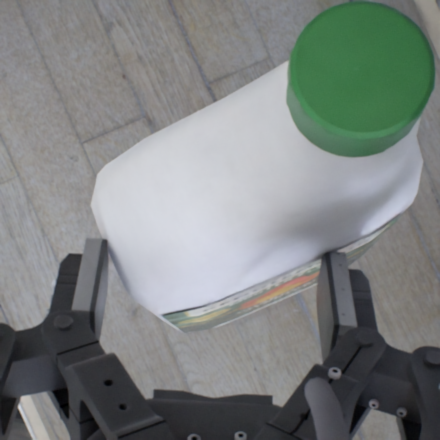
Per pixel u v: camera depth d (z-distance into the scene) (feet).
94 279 0.935
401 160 0.852
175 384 2.079
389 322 2.109
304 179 0.826
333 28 0.728
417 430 0.884
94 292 0.920
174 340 2.079
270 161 0.834
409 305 2.112
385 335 2.109
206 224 0.889
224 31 2.088
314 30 0.728
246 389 2.089
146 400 0.815
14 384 0.874
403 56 0.723
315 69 0.723
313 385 0.501
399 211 0.996
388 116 0.716
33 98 2.062
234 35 2.089
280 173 0.833
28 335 0.886
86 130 2.069
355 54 0.724
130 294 0.988
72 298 0.931
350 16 0.729
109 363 0.817
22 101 2.060
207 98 2.085
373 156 0.801
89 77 2.069
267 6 2.094
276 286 1.132
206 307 1.025
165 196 0.912
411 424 0.890
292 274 1.063
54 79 2.065
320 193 0.832
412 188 0.946
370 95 0.719
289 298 2.095
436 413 0.816
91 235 2.069
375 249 2.108
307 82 0.722
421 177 2.115
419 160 0.938
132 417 0.770
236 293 1.016
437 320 2.116
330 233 0.934
